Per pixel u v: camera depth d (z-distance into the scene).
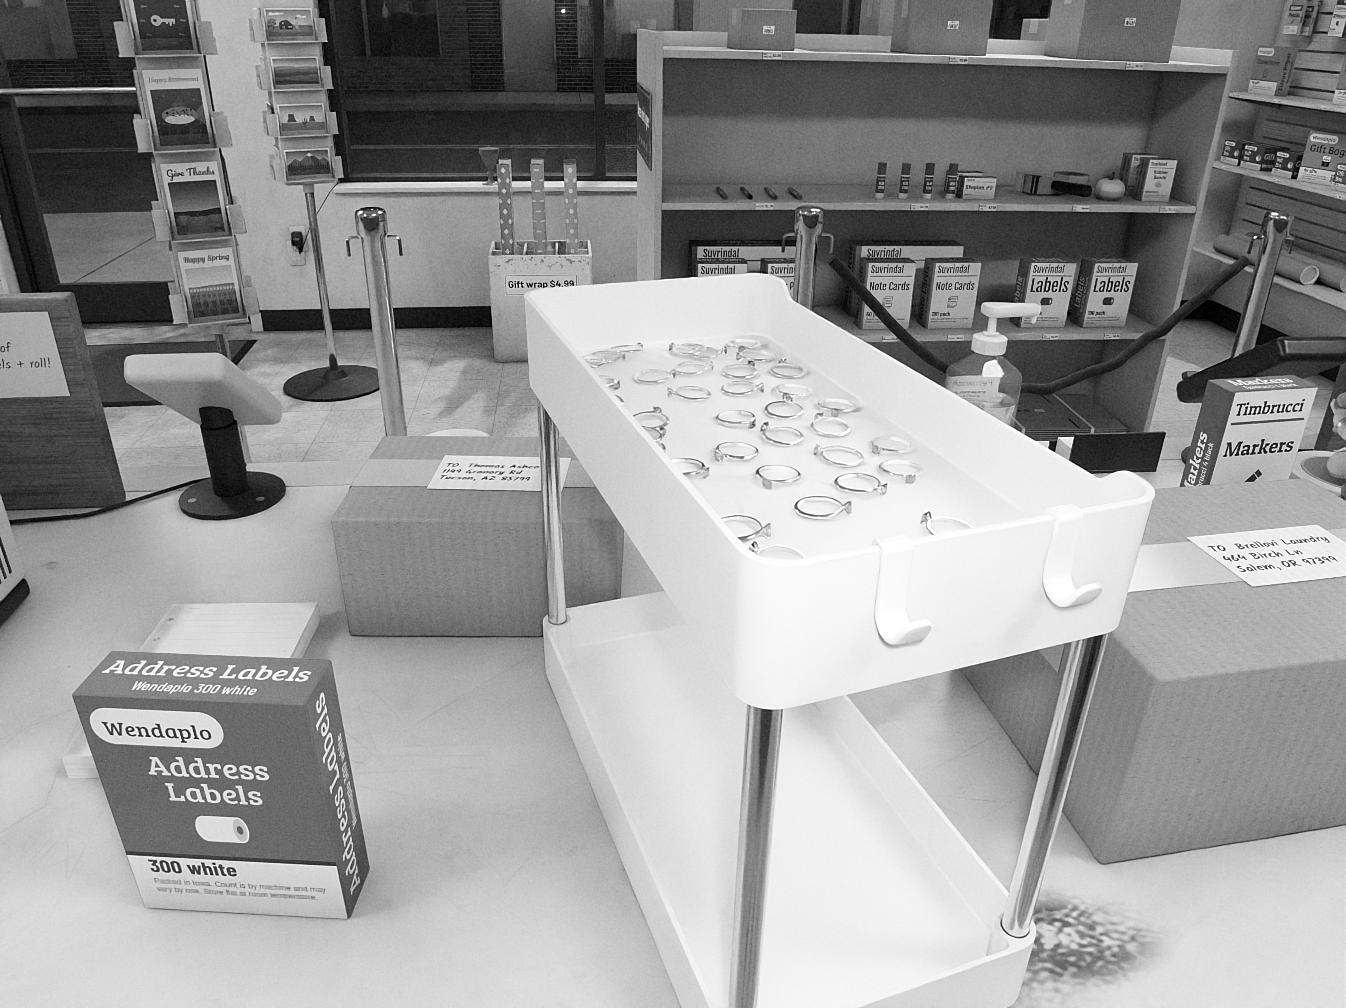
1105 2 2.557
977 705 0.661
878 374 0.509
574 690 0.599
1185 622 0.521
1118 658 0.506
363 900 0.506
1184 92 2.812
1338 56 3.979
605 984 0.465
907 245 2.951
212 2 3.842
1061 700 0.385
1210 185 4.644
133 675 0.446
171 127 2.259
